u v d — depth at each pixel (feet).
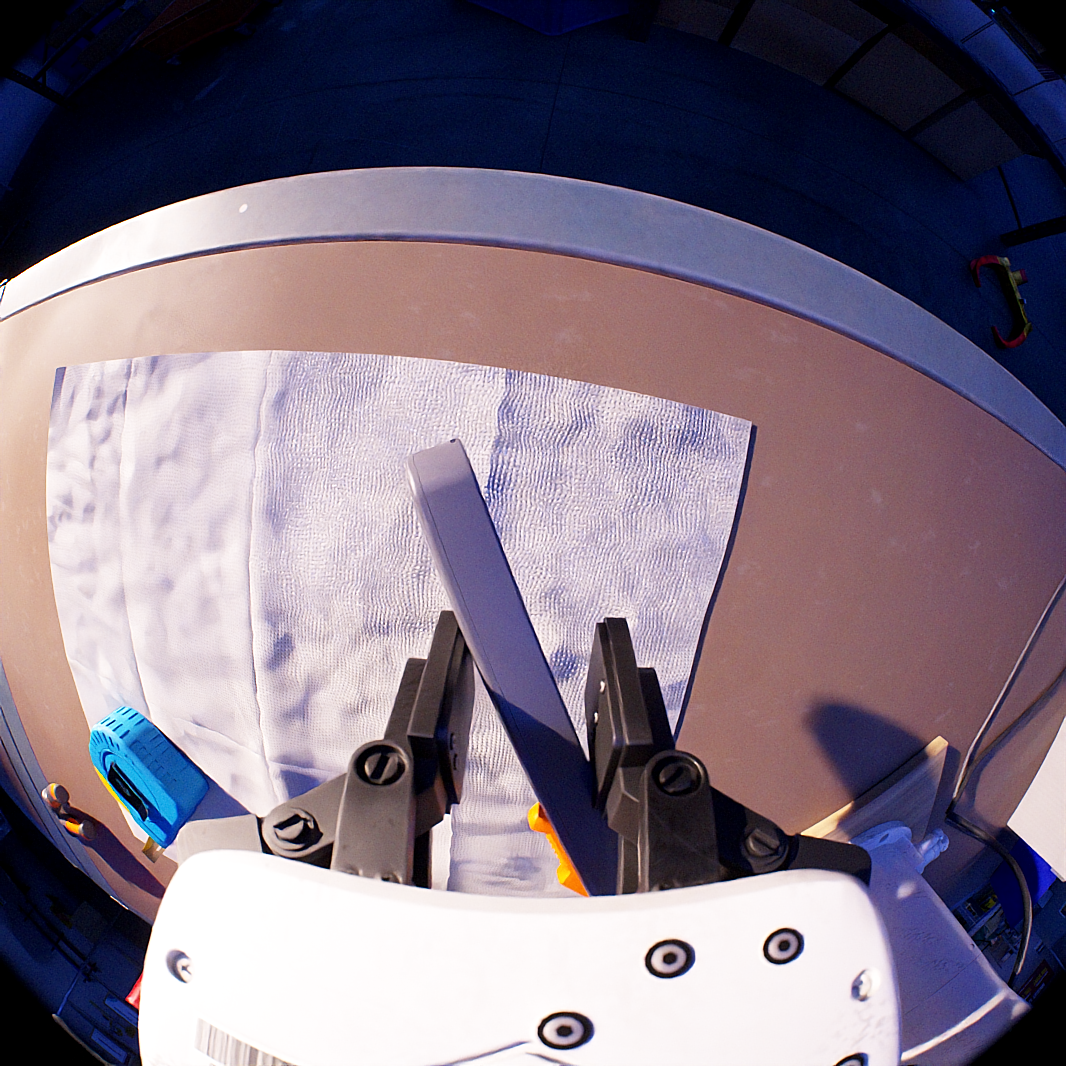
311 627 0.574
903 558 0.591
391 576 0.566
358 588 0.567
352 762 0.227
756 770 0.638
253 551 0.547
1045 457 0.577
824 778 0.653
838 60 2.181
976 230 3.087
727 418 0.548
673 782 0.231
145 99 2.373
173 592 0.561
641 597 0.579
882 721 0.641
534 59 2.831
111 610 0.561
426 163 3.030
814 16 1.630
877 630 0.608
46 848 4.799
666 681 0.599
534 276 0.518
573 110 2.968
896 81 2.009
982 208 3.007
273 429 0.527
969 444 0.566
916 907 0.395
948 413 0.557
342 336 0.521
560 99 2.941
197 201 0.470
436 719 0.256
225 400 0.523
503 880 0.658
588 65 2.856
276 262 0.499
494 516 0.557
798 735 0.631
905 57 1.486
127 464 0.526
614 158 3.069
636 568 0.573
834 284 0.527
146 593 0.557
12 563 0.541
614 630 0.340
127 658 0.576
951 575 0.602
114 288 0.478
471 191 0.499
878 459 0.565
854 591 0.595
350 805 0.201
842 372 0.544
